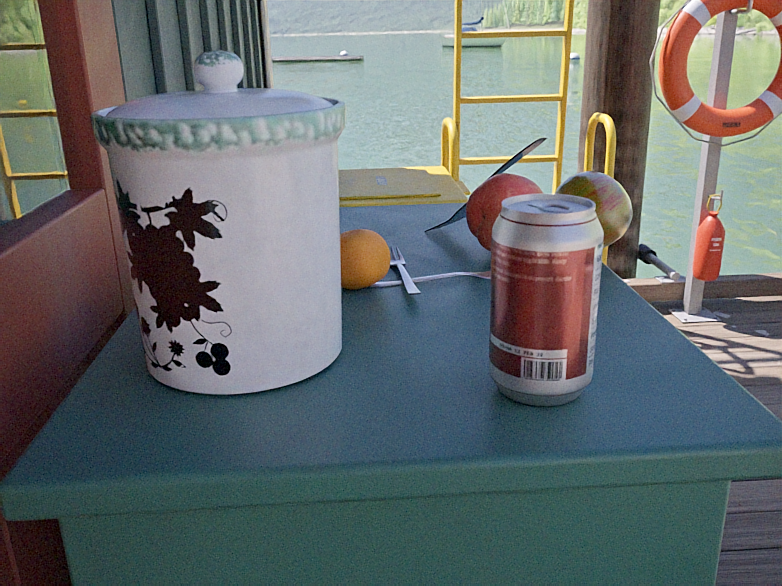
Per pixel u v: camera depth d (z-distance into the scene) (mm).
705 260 3170
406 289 648
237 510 425
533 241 414
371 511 431
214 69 461
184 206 431
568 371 439
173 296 456
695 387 475
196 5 1677
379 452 411
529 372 441
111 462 408
